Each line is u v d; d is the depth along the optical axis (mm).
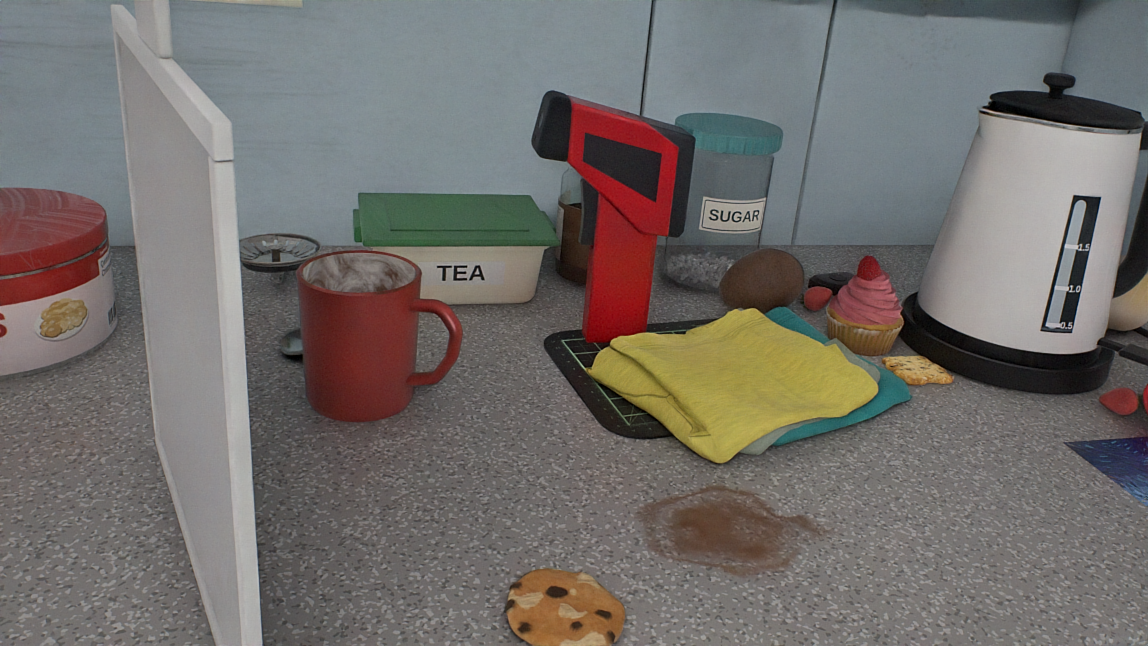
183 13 830
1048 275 748
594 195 733
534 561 517
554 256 969
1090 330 770
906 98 1044
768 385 686
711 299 898
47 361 657
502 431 641
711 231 885
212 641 442
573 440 638
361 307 597
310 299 603
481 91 923
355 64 883
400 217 826
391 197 882
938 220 1119
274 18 850
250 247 847
